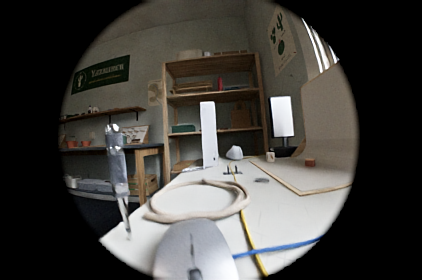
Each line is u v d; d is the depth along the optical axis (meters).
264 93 1.424
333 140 0.413
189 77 1.868
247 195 0.220
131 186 1.521
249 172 0.412
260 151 1.726
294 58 0.784
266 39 1.175
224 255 0.086
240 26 1.828
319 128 0.486
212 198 0.241
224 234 0.140
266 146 1.336
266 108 1.405
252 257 0.103
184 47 1.889
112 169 0.121
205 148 0.550
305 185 0.244
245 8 1.660
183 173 0.456
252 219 0.164
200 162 0.678
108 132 0.121
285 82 0.949
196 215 0.159
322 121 0.465
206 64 1.555
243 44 1.817
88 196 1.942
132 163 1.905
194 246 0.091
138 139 1.697
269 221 0.155
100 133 1.969
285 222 0.147
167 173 1.414
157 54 1.923
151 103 1.904
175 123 1.800
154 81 1.911
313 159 0.381
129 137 1.737
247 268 0.091
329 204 0.165
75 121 2.028
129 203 1.809
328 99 0.421
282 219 0.155
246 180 0.334
